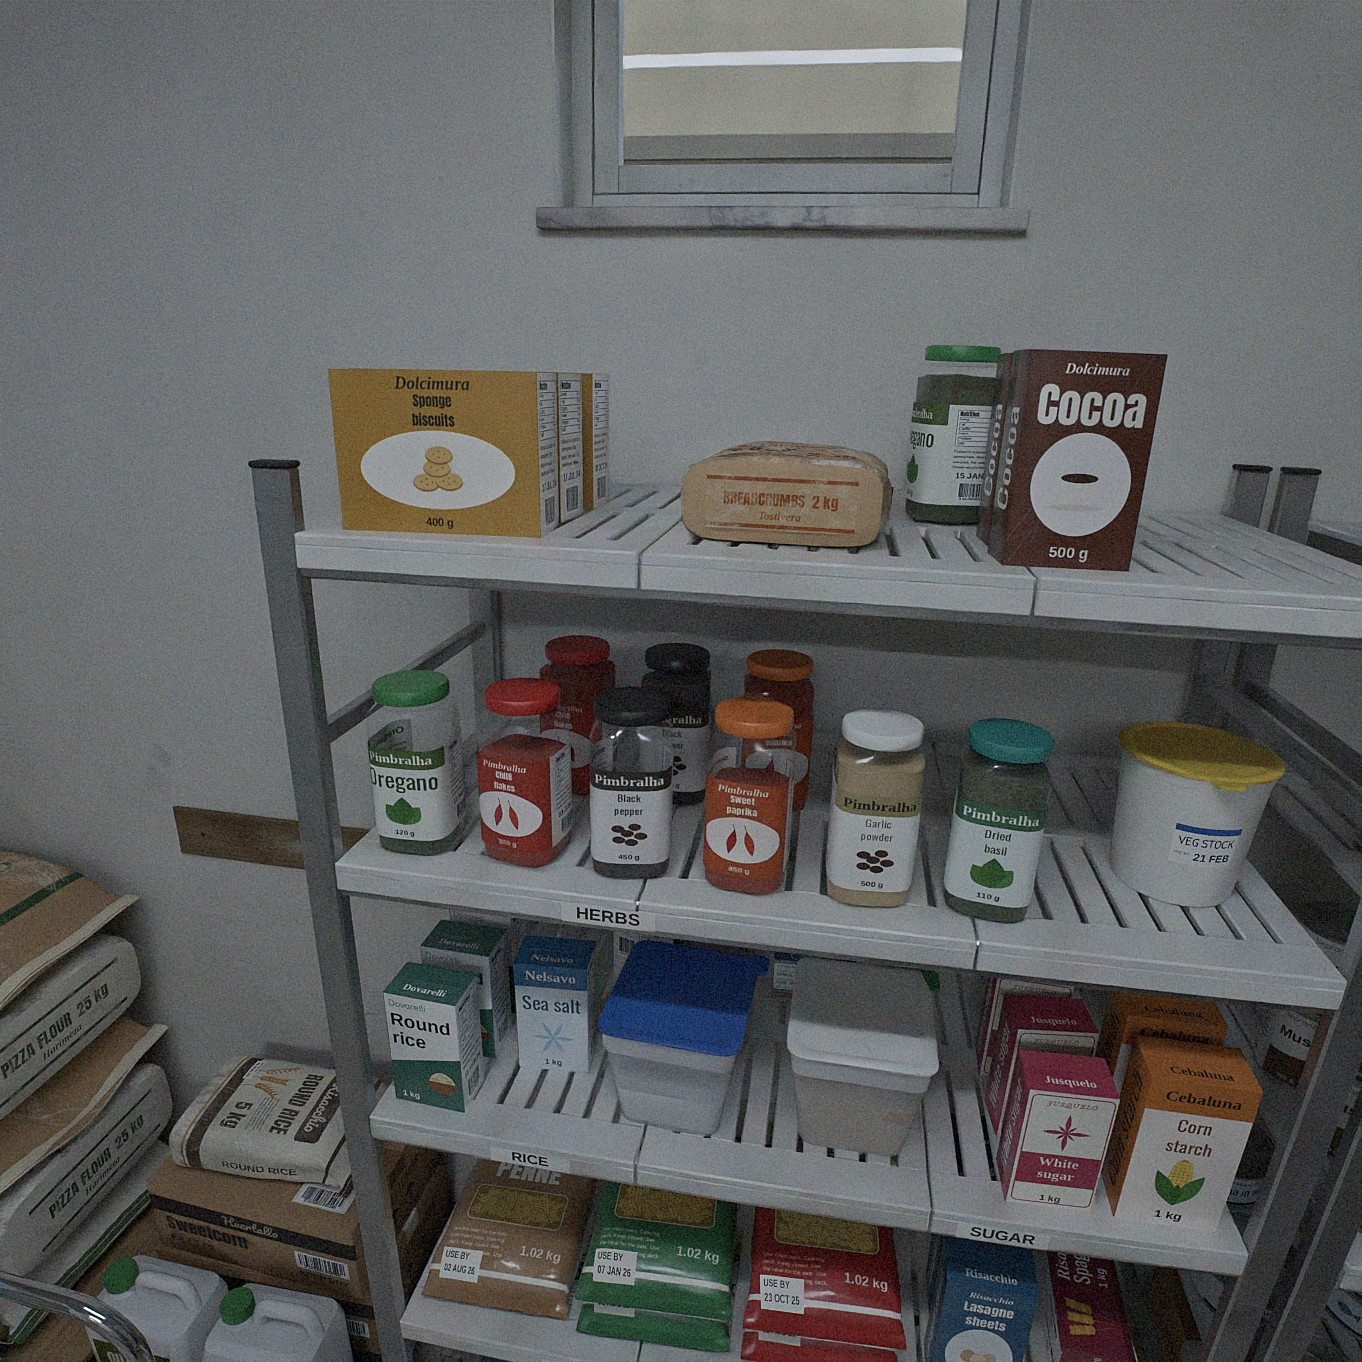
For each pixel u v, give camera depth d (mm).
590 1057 1140
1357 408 1079
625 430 1247
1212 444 1122
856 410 1185
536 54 1110
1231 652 1201
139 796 1617
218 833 1597
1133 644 1221
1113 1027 1011
